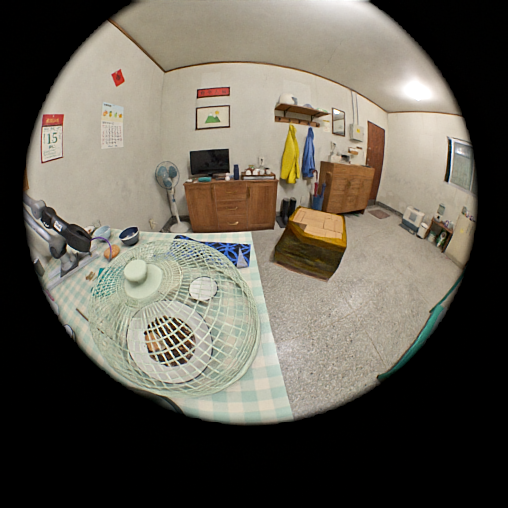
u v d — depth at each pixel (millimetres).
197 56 1053
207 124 1627
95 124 444
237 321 219
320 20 347
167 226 1829
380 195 2494
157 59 837
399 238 1216
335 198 1872
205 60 1187
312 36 624
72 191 325
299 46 862
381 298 570
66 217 260
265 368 106
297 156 1900
